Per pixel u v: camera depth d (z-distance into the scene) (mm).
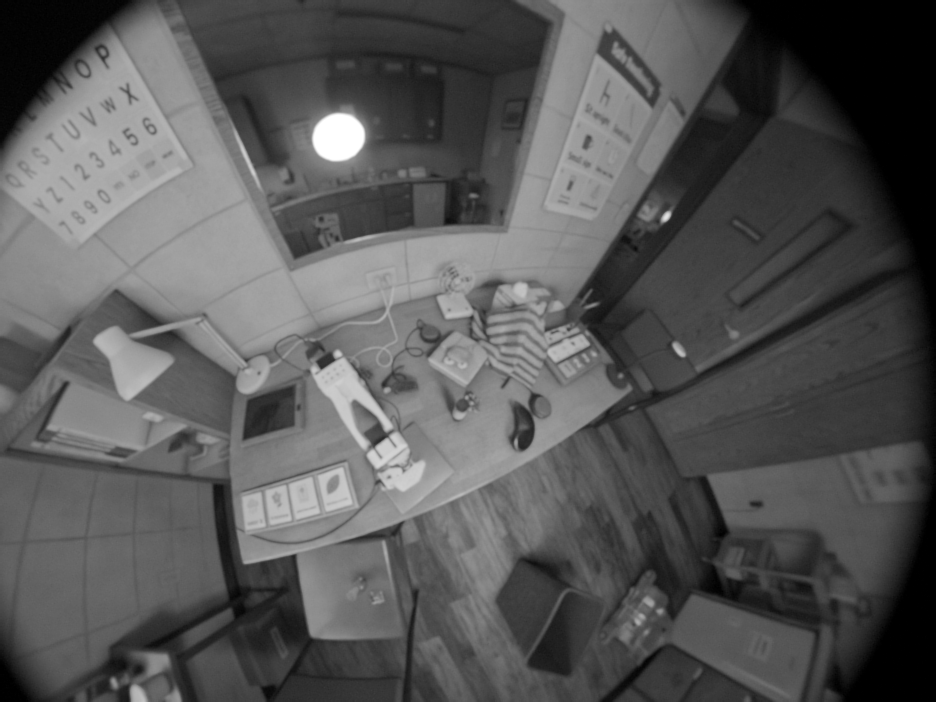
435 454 485
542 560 938
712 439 814
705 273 645
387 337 653
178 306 308
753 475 602
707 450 858
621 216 570
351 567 573
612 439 1285
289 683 232
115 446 252
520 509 1082
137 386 158
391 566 594
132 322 210
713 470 808
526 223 568
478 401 557
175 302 295
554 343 632
